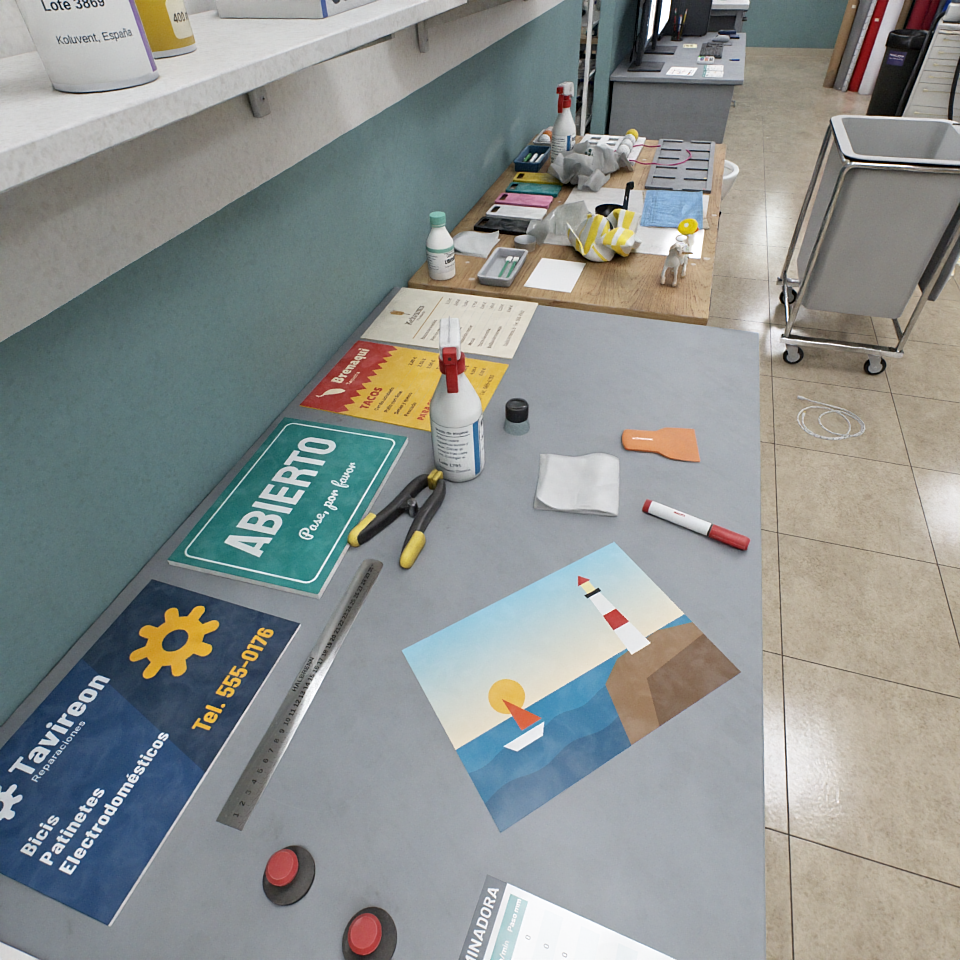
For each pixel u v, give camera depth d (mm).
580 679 644
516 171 1893
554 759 586
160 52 475
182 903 510
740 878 511
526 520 811
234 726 614
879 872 1273
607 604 711
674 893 505
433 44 1287
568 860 525
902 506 2014
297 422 963
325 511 821
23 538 618
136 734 611
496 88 1710
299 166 932
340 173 1043
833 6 6956
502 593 728
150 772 584
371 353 1119
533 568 753
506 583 738
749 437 920
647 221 1570
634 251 1448
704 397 995
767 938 1199
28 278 574
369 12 640
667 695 629
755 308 2984
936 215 2135
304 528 799
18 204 553
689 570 744
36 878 523
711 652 663
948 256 2183
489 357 1101
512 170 1906
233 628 698
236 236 830
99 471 690
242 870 527
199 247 770
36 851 538
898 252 2249
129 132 373
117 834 546
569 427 950
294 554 768
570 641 678
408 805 560
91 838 544
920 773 1411
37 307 587
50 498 638
